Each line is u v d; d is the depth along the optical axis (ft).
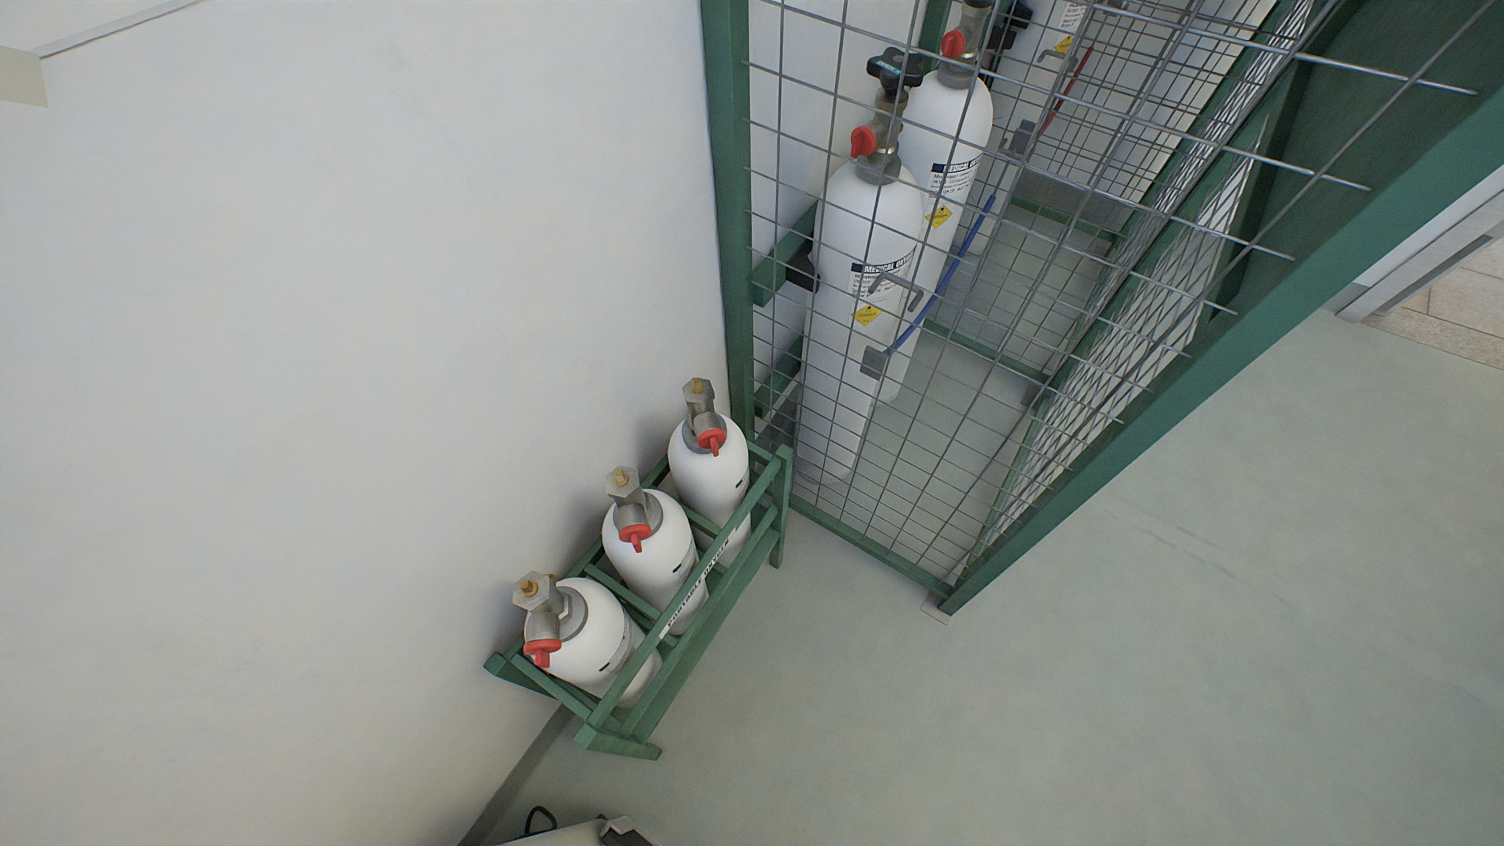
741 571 3.354
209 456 1.106
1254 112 2.661
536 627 1.741
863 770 3.464
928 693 3.682
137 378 0.963
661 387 2.565
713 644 3.817
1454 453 4.617
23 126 0.760
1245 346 1.499
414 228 1.234
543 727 3.264
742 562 3.040
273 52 0.915
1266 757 3.539
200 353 1.016
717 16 1.631
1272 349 5.123
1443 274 4.858
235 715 1.443
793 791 3.406
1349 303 5.200
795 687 3.691
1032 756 3.513
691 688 3.680
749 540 3.075
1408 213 1.152
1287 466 4.537
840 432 3.721
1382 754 3.568
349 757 1.898
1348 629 3.926
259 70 0.911
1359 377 4.978
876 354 2.477
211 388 1.055
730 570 2.992
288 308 1.098
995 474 4.470
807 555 4.130
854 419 3.633
